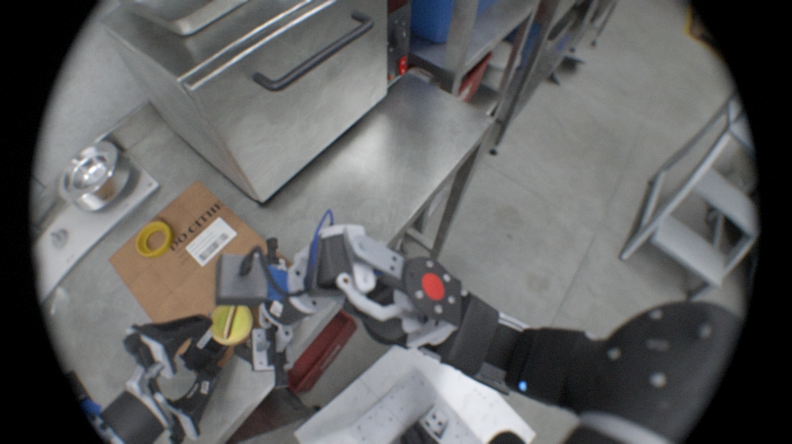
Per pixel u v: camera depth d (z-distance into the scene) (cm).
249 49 34.7
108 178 48.2
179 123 50.8
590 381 18.6
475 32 78.6
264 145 45.5
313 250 29.4
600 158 175.8
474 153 73.4
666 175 171.9
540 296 137.6
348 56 49.1
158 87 41.7
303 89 45.4
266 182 50.4
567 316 133.5
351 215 55.0
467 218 155.4
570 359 23.3
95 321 44.8
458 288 32.4
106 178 47.9
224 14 37.5
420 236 132.6
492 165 171.1
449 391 78.1
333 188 57.6
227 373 42.6
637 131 187.7
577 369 22.1
